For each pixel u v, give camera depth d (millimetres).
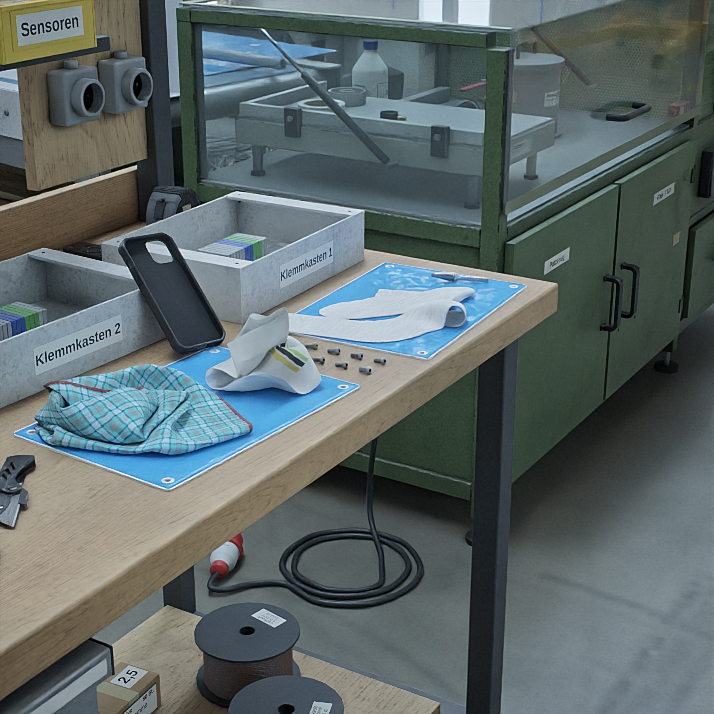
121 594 1077
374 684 2043
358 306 1657
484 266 2666
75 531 1134
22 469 1227
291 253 1680
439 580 2753
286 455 1272
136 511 1168
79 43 1527
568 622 2607
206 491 1203
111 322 1485
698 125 3591
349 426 1347
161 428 1281
